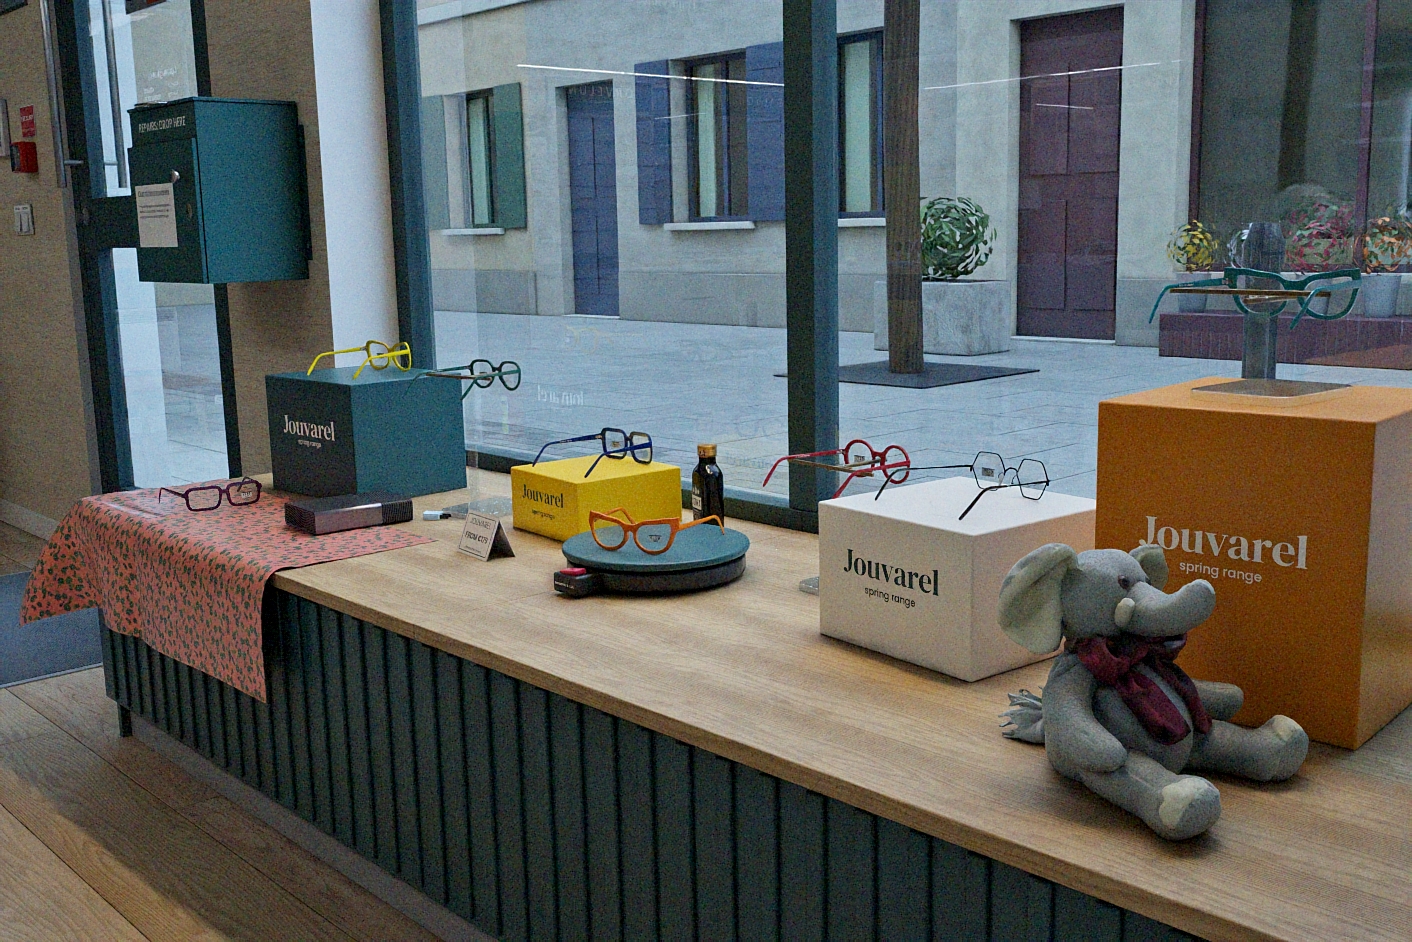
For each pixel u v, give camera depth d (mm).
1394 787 1162
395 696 1818
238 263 2838
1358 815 1110
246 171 2829
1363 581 1216
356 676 1878
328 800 1993
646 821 1444
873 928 1223
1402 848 1050
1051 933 1083
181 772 2496
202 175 2768
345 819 1960
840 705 1391
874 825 1208
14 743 2660
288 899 2008
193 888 2049
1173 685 1168
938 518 1502
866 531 1549
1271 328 3374
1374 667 1257
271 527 2302
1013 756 1248
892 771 1220
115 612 2404
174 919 1957
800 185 2097
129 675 2551
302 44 2840
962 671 1456
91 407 4098
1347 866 1024
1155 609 1148
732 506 2302
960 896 1150
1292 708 1275
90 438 4106
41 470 4442
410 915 1942
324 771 1990
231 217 2818
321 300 2924
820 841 1256
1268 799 1144
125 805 2356
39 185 4104
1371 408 1268
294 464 2594
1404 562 1292
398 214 2948
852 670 1499
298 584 1940
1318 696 1257
